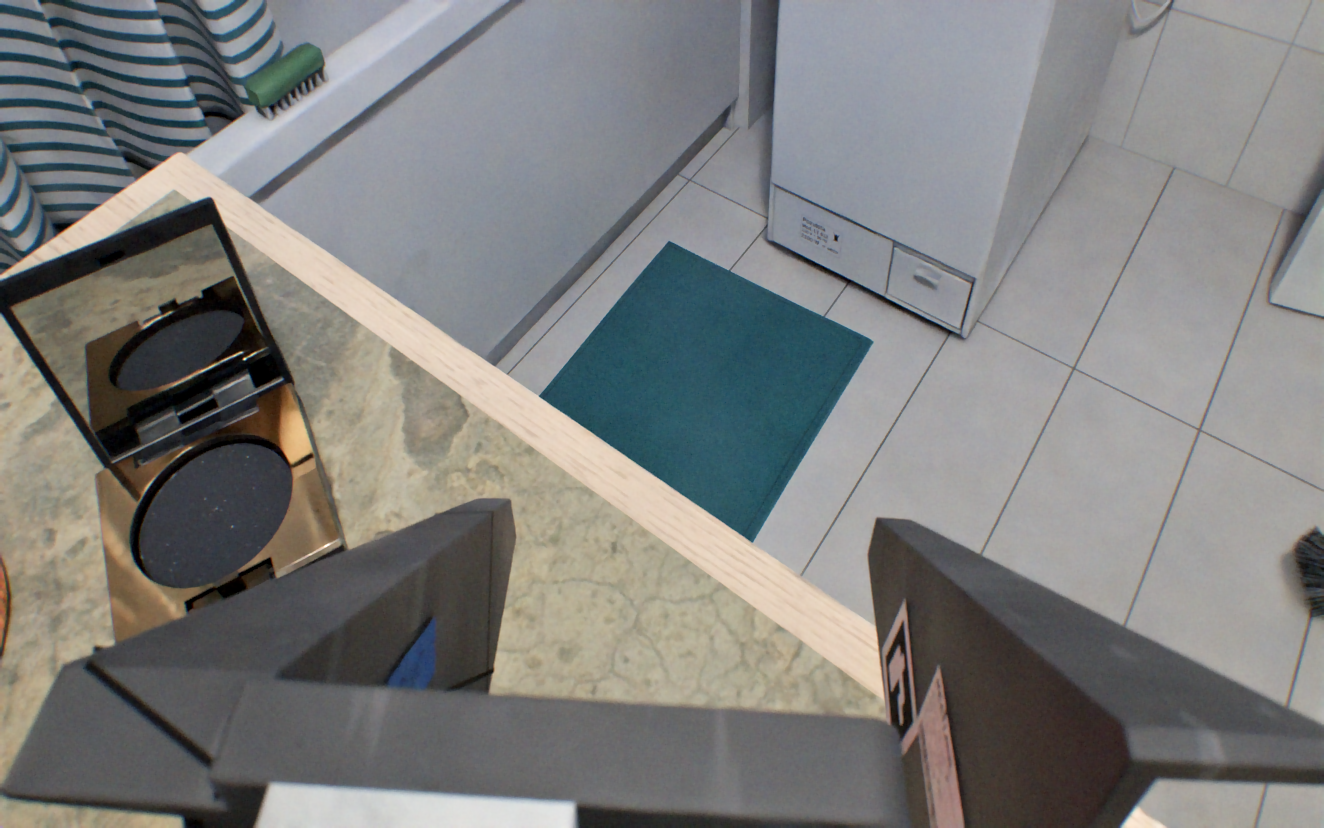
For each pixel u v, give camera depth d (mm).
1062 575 1237
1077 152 1709
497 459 311
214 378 317
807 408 1420
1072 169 1732
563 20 1293
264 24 992
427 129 1156
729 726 65
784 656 263
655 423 1422
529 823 61
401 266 1210
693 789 63
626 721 66
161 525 292
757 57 1781
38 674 275
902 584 143
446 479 308
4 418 337
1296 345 1446
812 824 62
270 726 66
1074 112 1504
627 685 261
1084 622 100
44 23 830
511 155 1310
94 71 988
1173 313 1502
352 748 65
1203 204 1652
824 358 1478
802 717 66
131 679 73
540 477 306
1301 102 1521
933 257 1407
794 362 1476
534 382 1501
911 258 1441
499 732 65
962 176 1292
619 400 1455
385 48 1045
